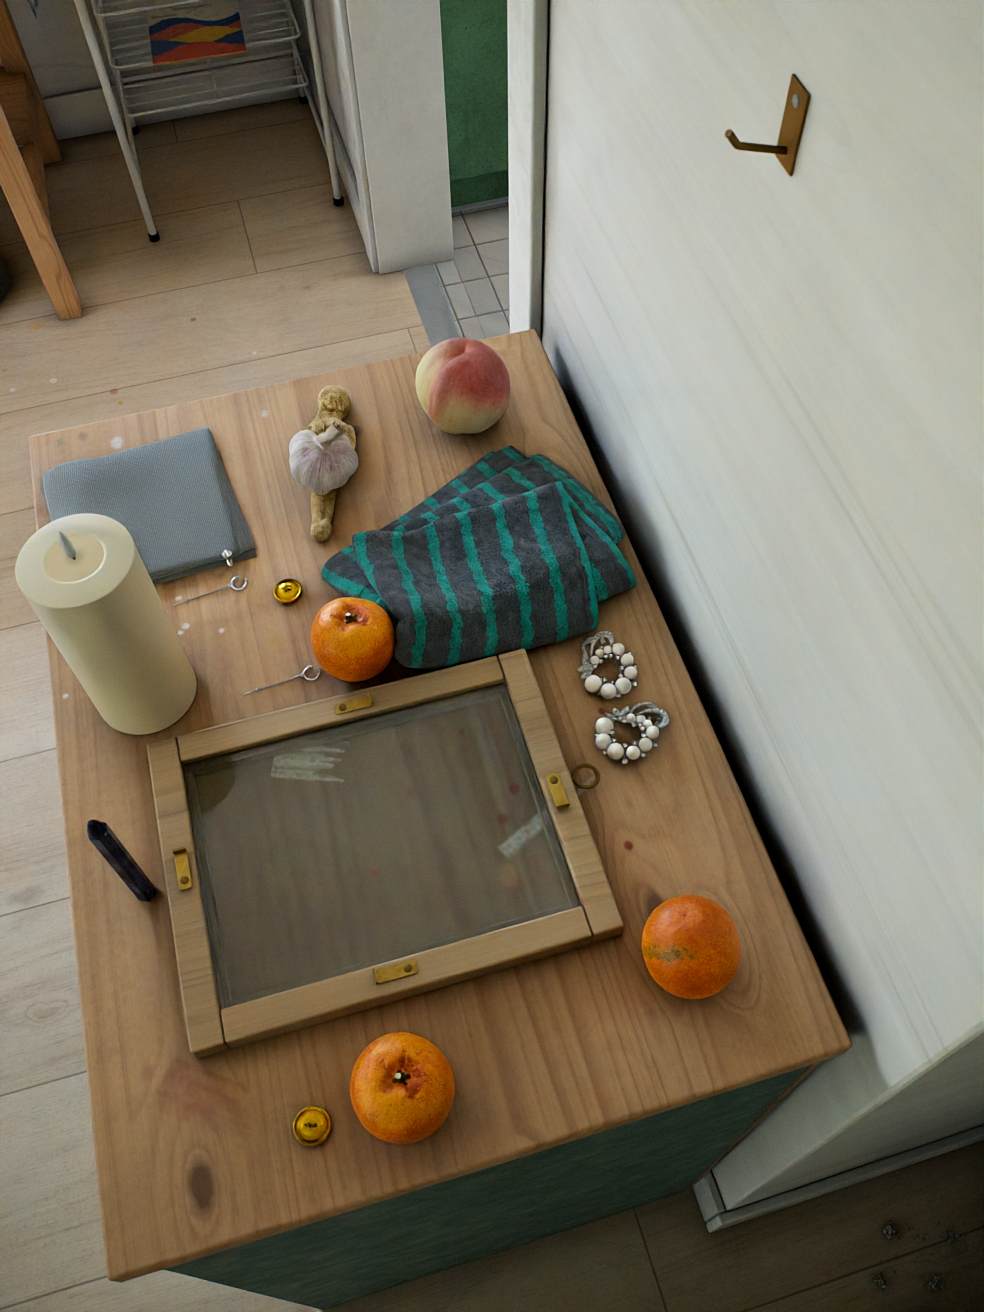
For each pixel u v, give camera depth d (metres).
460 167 2.222
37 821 1.651
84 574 0.710
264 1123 0.696
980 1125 1.325
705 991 0.700
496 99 2.124
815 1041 0.718
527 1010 0.731
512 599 0.859
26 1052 1.476
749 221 0.609
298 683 0.863
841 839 0.695
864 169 0.488
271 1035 0.719
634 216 0.779
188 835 0.779
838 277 0.532
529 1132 0.692
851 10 0.467
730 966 0.699
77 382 2.126
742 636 0.777
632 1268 1.336
